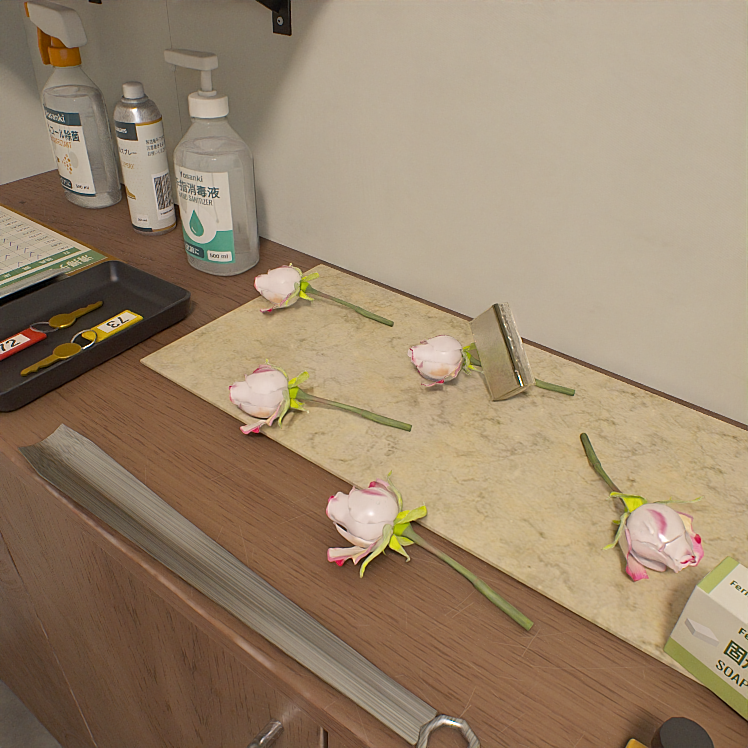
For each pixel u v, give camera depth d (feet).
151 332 1.957
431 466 1.559
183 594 1.270
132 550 1.348
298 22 2.027
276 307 2.068
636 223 1.686
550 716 1.101
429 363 1.752
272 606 1.245
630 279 1.763
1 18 2.822
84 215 2.686
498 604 1.252
